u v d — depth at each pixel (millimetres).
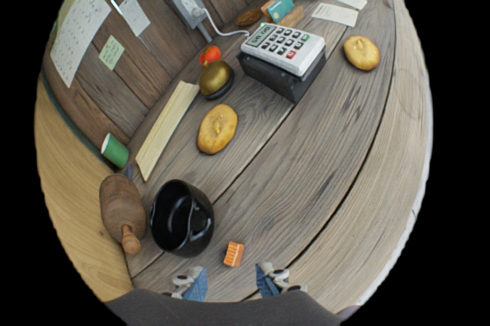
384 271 251
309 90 266
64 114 328
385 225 100
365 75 212
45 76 185
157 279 218
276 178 226
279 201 208
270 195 218
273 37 276
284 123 262
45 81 188
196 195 218
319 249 146
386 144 148
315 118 237
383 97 176
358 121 192
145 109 556
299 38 245
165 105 506
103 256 210
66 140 299
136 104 529
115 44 403
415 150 99
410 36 133
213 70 358
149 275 229
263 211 212
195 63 539
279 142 251
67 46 260
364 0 285
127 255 283
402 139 128
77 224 187
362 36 236
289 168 223
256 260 179
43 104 171
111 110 478
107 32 367
